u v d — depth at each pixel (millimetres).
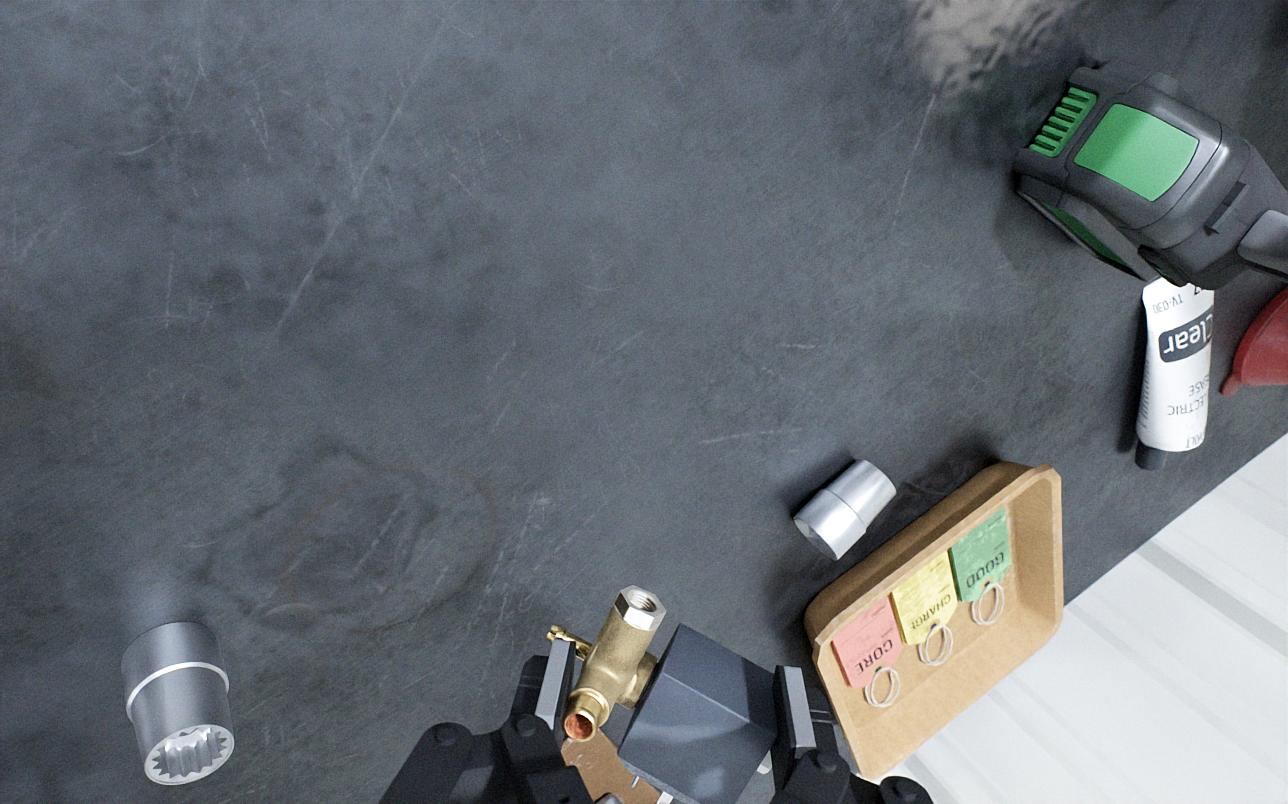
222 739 308
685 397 398
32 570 293
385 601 372
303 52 255
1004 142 416
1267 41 474
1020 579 644
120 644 322
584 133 310
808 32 334
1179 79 455
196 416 293
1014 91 403
